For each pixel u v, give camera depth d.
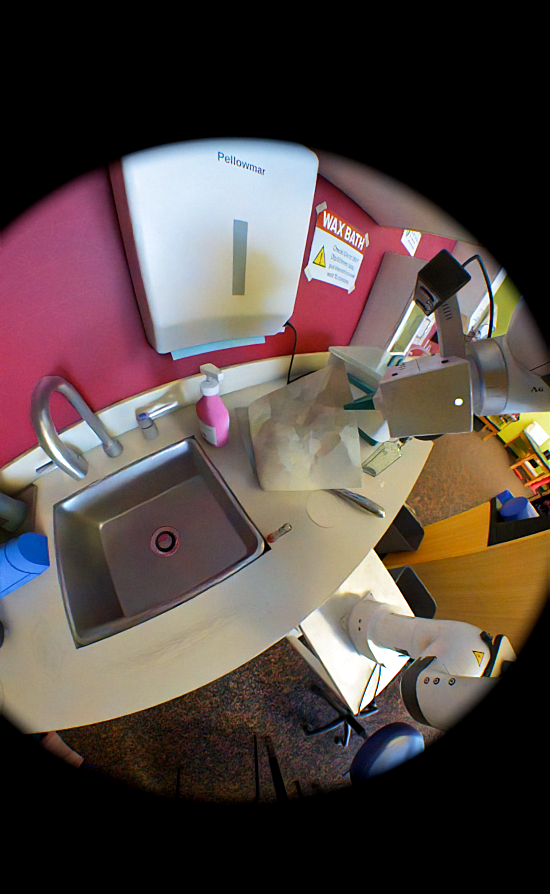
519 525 0.227
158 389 0.360
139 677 0.141
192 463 0.450
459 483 1.391
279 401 0.308
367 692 0.190
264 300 0.221
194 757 0.317
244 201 0.085
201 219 0.094
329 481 0.264
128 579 0.343
